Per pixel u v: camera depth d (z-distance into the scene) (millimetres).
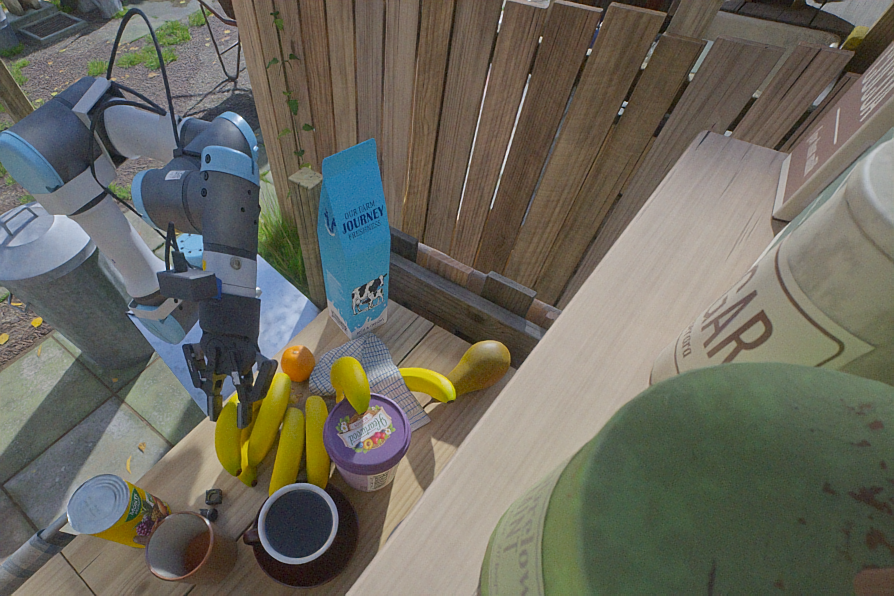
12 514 1471
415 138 1255
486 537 156
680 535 75
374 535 497
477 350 532
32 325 1906
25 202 2361
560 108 958
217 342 455
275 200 2052
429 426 563
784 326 123
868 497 76
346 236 475
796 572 71
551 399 183
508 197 1199
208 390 482
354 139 1408
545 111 981
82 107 453
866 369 112
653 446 83
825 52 667
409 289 664
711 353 148
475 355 531
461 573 150
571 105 940
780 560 72
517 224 1243
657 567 72
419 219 1478
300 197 661
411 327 647
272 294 893
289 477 471
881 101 182
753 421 85
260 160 2447
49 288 1311
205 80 2964
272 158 1764
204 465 552
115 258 558
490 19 921
